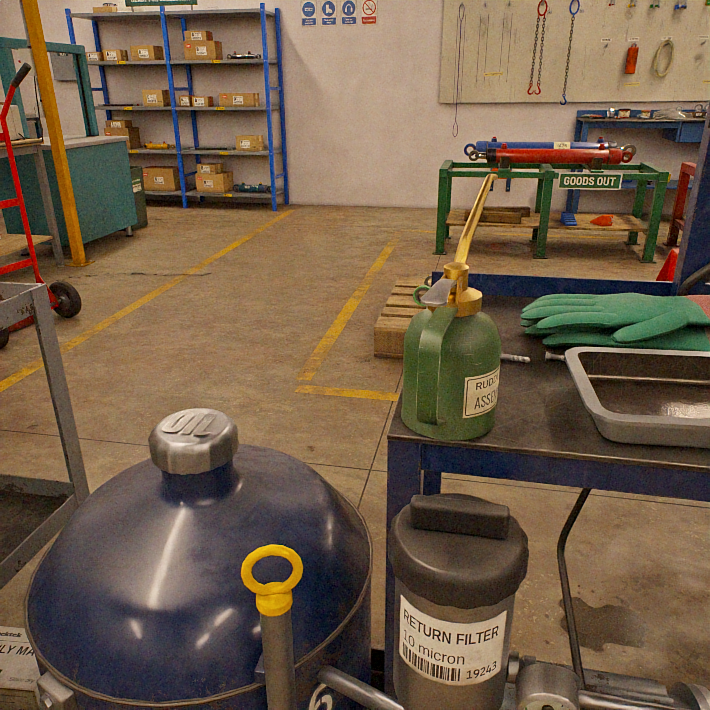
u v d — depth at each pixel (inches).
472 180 239.70
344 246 188.65
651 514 69.97
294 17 230.44
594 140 225.91
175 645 23.32
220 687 23.22
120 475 31.09
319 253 180.93
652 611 57.17
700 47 207.48
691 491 19.27
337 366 107.53
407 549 17.49
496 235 200.80
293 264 169.87
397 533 18.13
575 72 217.38
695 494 19.28
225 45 239.14
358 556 28.83
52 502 40.53
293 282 154.17
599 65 215.15
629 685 31.72
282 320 129.03
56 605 25.31
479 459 20.35
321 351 113.61
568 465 19.78
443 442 20.16
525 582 60.51
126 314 133.05
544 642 54.04
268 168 254.02
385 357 110.96
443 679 18.16
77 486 39.46
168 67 229.41
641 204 182.99
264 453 32.51
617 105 220.22
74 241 167.93
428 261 171.69
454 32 220.16
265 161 253.17
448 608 17.13
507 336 28.41
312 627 25.19
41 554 64.76
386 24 225.14
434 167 240.69
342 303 138.90
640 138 222.73
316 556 26.56
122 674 23.23
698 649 53.37
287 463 31.73
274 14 229.71
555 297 28.85
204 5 235.20
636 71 213.65
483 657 17.89
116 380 103.06
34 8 147.05
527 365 25.44
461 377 19.13
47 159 165.68
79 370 106.85
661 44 207.43
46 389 100.20
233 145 253.32
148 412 92.79
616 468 19.48
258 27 234.28
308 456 81.36
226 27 236.58
